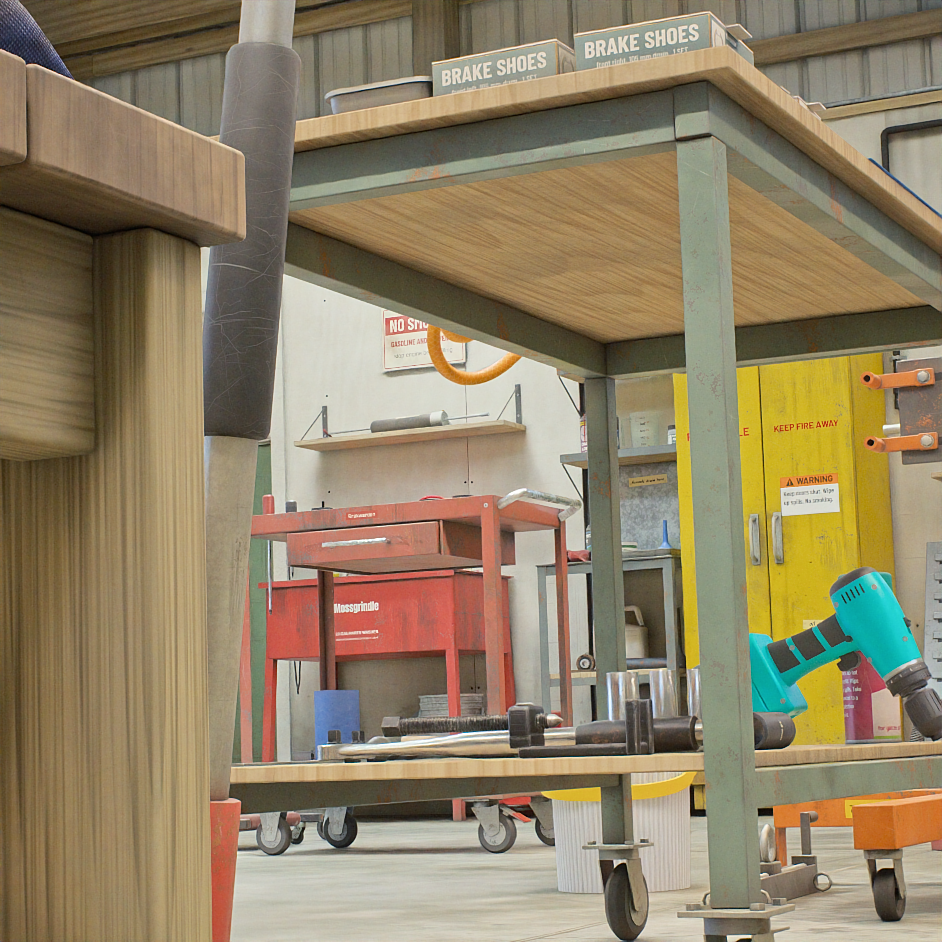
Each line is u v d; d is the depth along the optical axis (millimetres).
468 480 8298
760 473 7310
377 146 1888
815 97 8031
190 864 843
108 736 840
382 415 8489
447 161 1856
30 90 770
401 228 2222
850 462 7176
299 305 8706
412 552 5372
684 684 7816
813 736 7141
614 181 2063
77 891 839
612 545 2858
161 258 860
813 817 3672
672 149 1791
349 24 8915
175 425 859
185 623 854
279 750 8526
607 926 3062
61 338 839
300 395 8662
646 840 2838
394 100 1894
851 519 7156
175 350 863
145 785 830
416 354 8432
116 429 852
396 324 8486
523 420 8218
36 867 849
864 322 2738
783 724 1943
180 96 9317
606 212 2182
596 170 2021
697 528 1723
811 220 2052
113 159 809
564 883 3803
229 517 1084
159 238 860
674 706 1890
